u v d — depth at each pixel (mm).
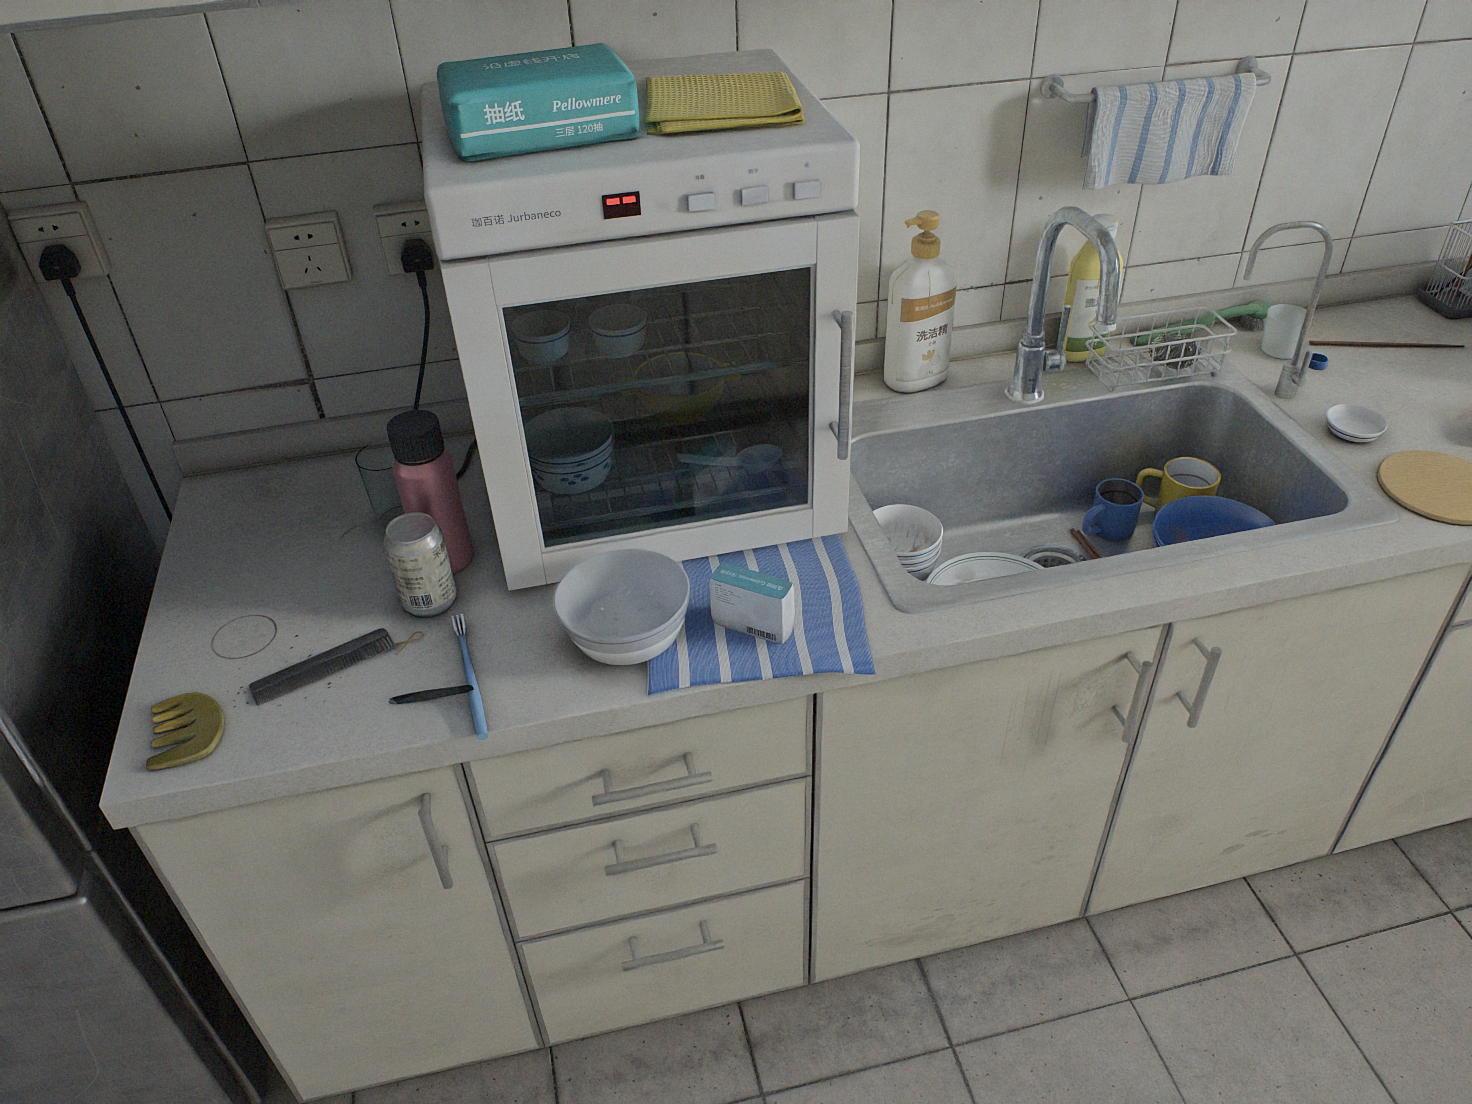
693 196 1075
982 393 1655
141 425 1504
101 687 1326
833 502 1349
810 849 1494
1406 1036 1693
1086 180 1533
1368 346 1741
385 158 1368
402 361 1539
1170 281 1762
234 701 1212
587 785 1288
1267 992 1758
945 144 1531
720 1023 1746
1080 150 1585
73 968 1245
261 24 1246
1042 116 1539
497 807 1275
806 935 1597
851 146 1086
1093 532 1683
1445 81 1654
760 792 1371
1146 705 1452
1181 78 1553
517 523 1258
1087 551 1674
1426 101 1668
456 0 1280
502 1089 1672
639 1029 1741
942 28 1432
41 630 1197
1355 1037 1695
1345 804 1744
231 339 1461
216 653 1270
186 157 1312
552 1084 1677
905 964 1815
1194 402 1684
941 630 1270
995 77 1489
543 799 1285
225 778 1129
